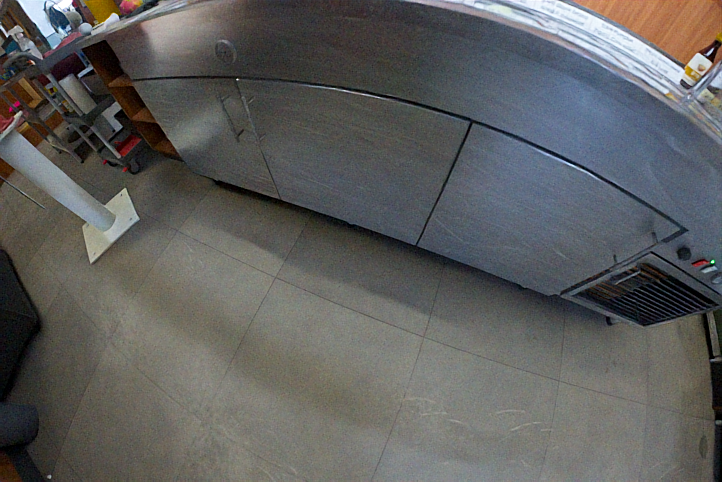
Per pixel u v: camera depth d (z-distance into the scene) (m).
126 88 0.910
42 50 0.792
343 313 0.911
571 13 0.368
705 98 0.301
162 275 0.964
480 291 0.952
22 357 0.696
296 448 0.685
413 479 0.638
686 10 0.245
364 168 0.644
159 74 0.552
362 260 1.012
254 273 0.979
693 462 0.474
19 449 0.463
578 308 0.906
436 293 0.949
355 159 0.626
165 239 1.052
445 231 0.742
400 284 0.966
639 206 0.350
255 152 0.755
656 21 0.327
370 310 0.917
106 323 0.841
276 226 1.086
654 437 0.587
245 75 0.495
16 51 0.748
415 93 0.412
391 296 0.943
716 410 0.560
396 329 0.884
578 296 0.723
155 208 1.146
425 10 0.273
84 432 0.605
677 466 0.491
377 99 0.447
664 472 0.497
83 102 0.794
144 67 0.536
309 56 0.411
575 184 0.403
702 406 0.594
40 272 0.939
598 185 0.374
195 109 0.649
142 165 1.327
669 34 0.327
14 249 1.012
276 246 1.039
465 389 0.778
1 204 1.260
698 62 0.290
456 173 0.534
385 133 0.517
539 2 0.386
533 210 0.516
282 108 0.551
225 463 0.641
